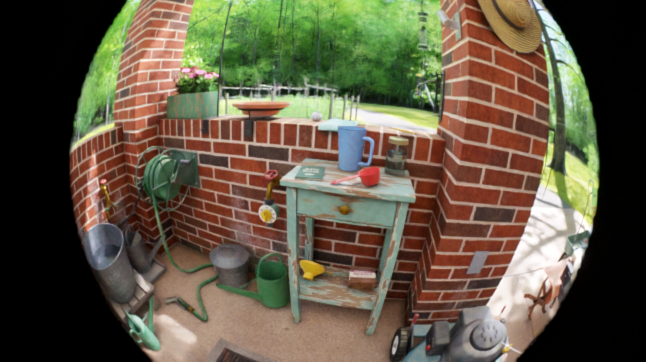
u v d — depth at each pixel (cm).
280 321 100.3
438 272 86.2
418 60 3189.1
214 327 85.4
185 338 70.0
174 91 128.4
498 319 62.9
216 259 108.1
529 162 67.5
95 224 72.3
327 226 114.2
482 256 80.4
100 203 81.4
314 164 97.0
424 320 95.1
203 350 67.7
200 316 87.2
